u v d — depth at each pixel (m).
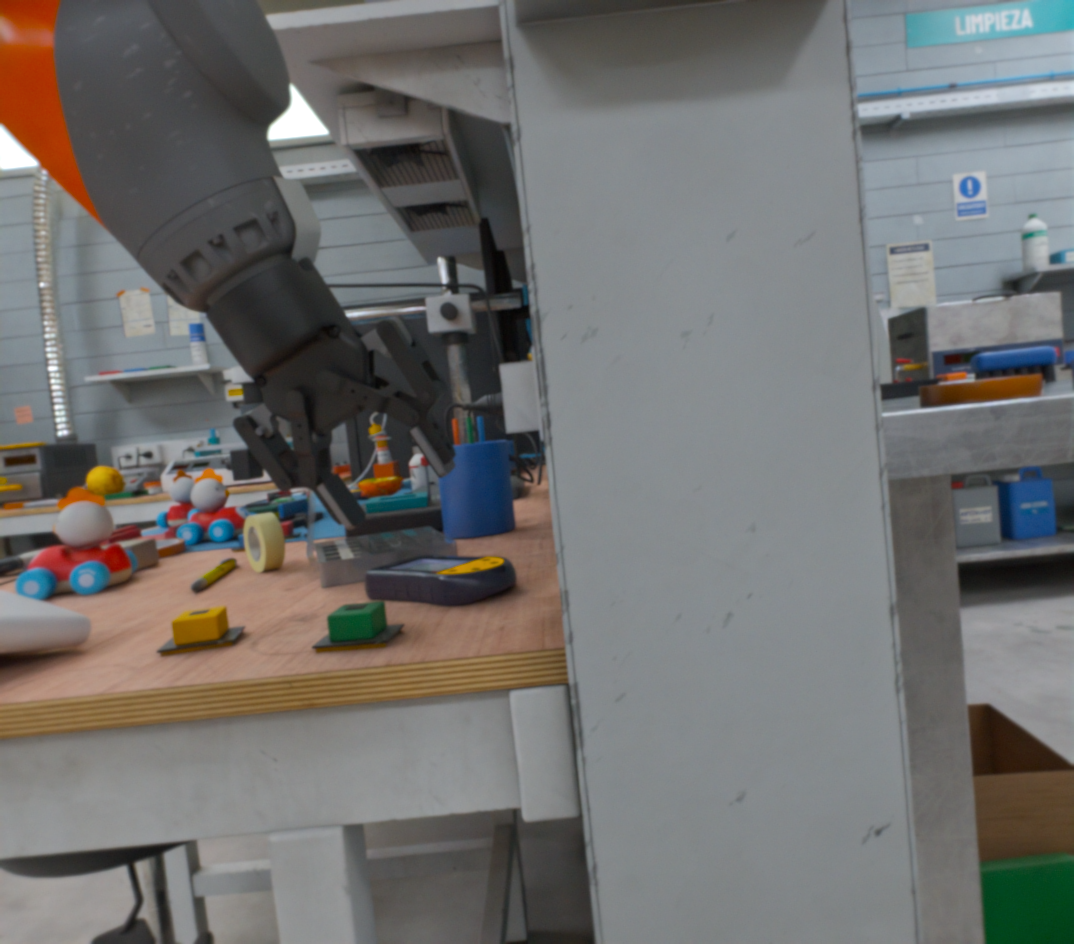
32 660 0.448
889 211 3.370
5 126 0.407
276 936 1.347
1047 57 3.327
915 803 0.406
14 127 0.403
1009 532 3.029
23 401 3.440
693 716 0.340
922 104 3.232
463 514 0.773
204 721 0.380
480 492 0.771
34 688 0.388
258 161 0.431
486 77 0.917
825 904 0.344
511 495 0.803
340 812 0.382
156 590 0.655
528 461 2.124
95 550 0.700
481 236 1.423
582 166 0.326
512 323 1.540
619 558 0.336
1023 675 2.175
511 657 0.363
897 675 0.338
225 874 1.255
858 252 0.328
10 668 0.434
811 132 0.325
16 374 3.432
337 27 0.850
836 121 0.325
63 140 0.394
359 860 0.403
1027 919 0.854
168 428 3.443
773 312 0.329
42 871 0.802
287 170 3.263
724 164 0.326
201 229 0.410
